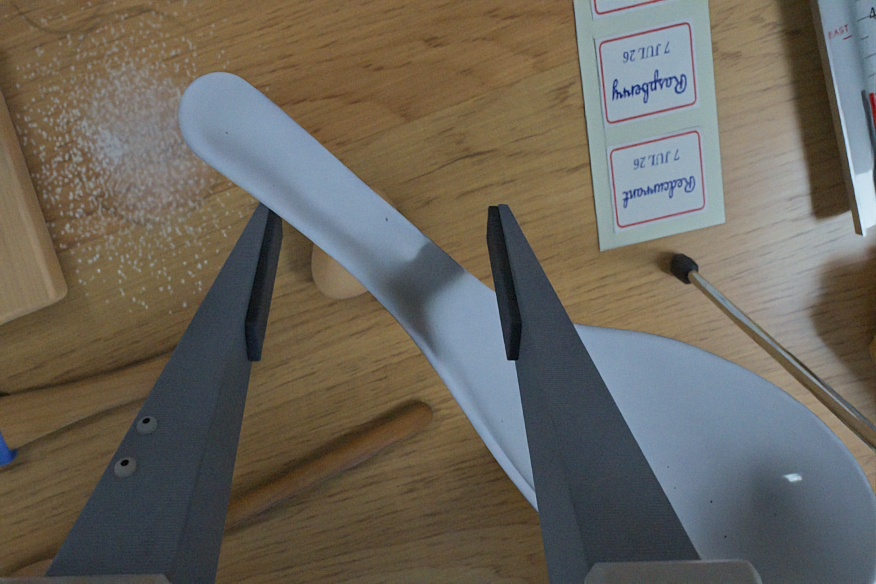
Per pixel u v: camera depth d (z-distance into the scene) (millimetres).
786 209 437
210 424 96
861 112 412
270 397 444
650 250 438
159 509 85
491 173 428
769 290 445
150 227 426
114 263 428
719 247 439
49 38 407
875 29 407
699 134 426
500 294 131
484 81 419
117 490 86
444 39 415
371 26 412
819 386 283
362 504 457
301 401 445
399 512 459
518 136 425
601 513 87
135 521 83
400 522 460
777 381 454
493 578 468
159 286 431
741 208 436
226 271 124
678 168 429
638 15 415
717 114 427
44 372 437
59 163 418
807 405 457
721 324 447
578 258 437
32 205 411
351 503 457
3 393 438
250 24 410
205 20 409
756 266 442
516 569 468
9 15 405
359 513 458
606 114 423
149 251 428
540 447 107
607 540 84
